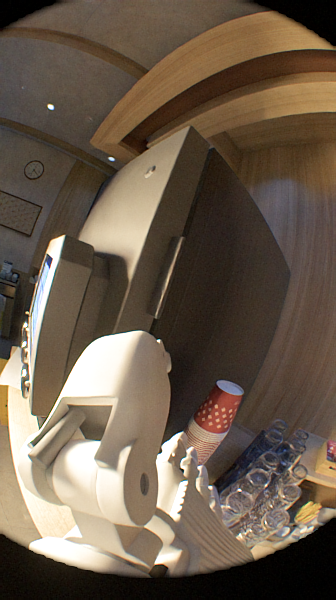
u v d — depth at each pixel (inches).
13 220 80.86
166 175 8.30
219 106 17.31
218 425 8.65
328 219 25.47
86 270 8.14
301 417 19.92
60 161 89.03
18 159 72.21
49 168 86.27
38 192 86.51
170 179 8.15
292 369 25.55
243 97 13.89
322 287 25.17
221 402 9.11
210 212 10.30
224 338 14.19
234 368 17.52
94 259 9.55
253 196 42.32
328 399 17.36
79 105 47.97
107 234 11.97
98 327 9.15
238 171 47.64
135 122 25.83
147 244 8.09
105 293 9.44
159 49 20.27
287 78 7.92
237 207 12.12
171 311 9.75
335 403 15.80
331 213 24.87
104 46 18.58
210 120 20.84
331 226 24.85
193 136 8.48
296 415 20.91
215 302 12.20
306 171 30.02
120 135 30.53
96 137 32.23
